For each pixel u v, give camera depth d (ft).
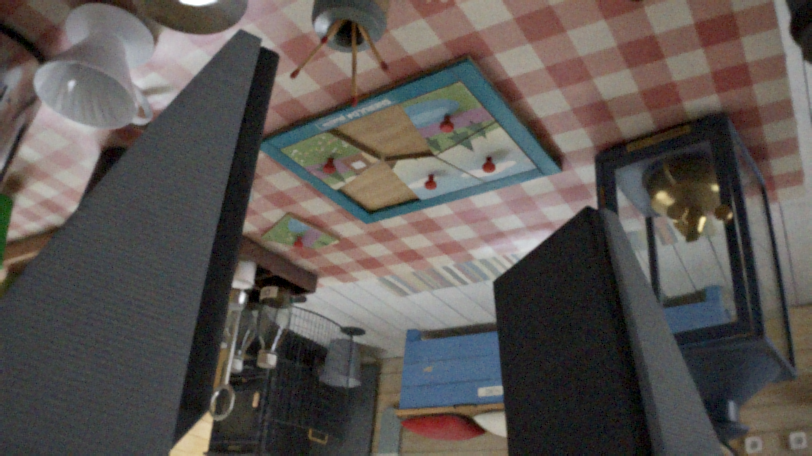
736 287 1.838
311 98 2.281
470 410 10.198
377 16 1.694
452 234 3.055
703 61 1.923
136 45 2.042
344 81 2.187
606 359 0.192
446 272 9.282
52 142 2.665
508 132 2.292
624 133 2.279
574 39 1.914
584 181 2.570
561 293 0.221
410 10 1.883
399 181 2.675
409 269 3.432
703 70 1.957
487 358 10.446
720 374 1.857
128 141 2.613
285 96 2.283
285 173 2.725
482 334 10.692
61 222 3.343
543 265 0.235
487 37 1.948
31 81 2.110
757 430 8.898
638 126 2.236
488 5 1.836
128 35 2.001
